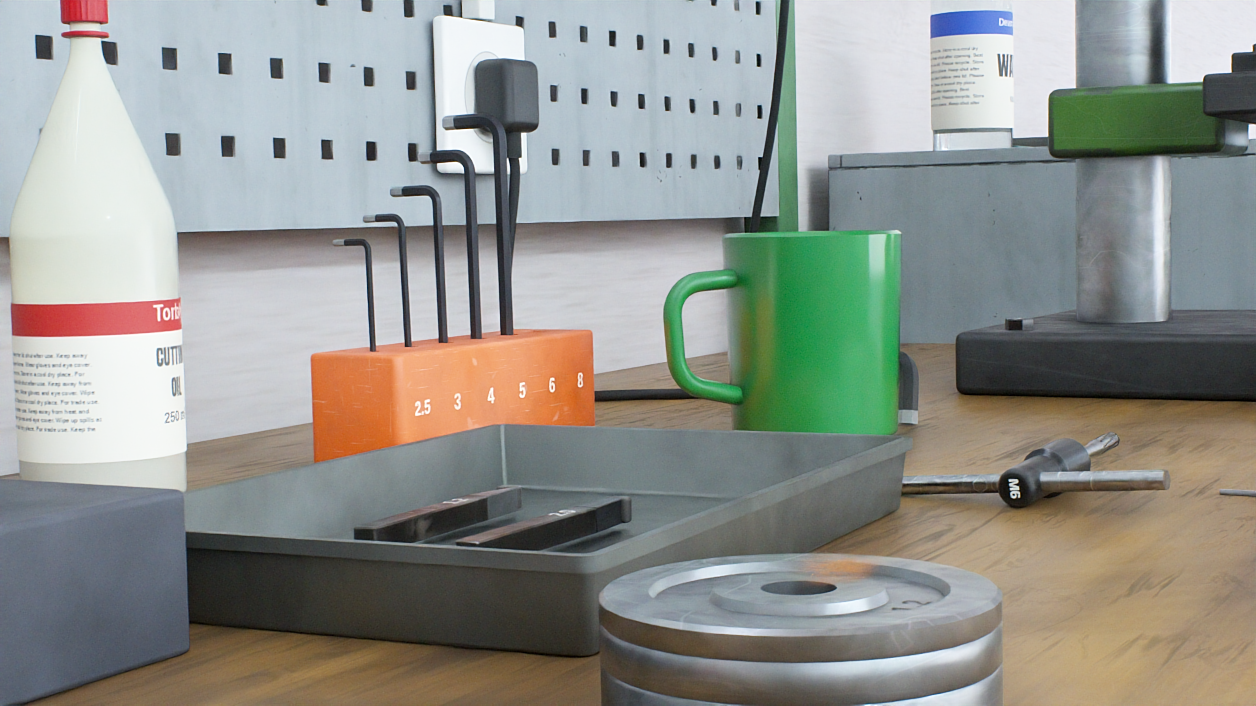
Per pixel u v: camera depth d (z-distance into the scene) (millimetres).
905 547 590
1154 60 1106
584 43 1196
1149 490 643
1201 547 579
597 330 1309
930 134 1906
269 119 925
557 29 1166
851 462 602
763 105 1437
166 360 707
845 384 852
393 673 441
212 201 889
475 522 627
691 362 1348
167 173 862
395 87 1017
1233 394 998
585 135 1198
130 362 695
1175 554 568
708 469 692
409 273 1110
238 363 976
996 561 563
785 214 1476
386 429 769
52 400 691
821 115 1656
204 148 883
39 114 793
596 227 1306
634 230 1354
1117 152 1097
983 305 1561
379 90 1004
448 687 426
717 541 514
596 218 1212
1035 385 1045
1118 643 454
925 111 1892
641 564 472
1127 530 612
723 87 1375
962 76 1603
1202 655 440
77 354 689
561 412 879
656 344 1387
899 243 869
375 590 473
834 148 1683
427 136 1044
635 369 1298
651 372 1270
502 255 876
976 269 1562
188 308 942
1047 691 411
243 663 454
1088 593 514
